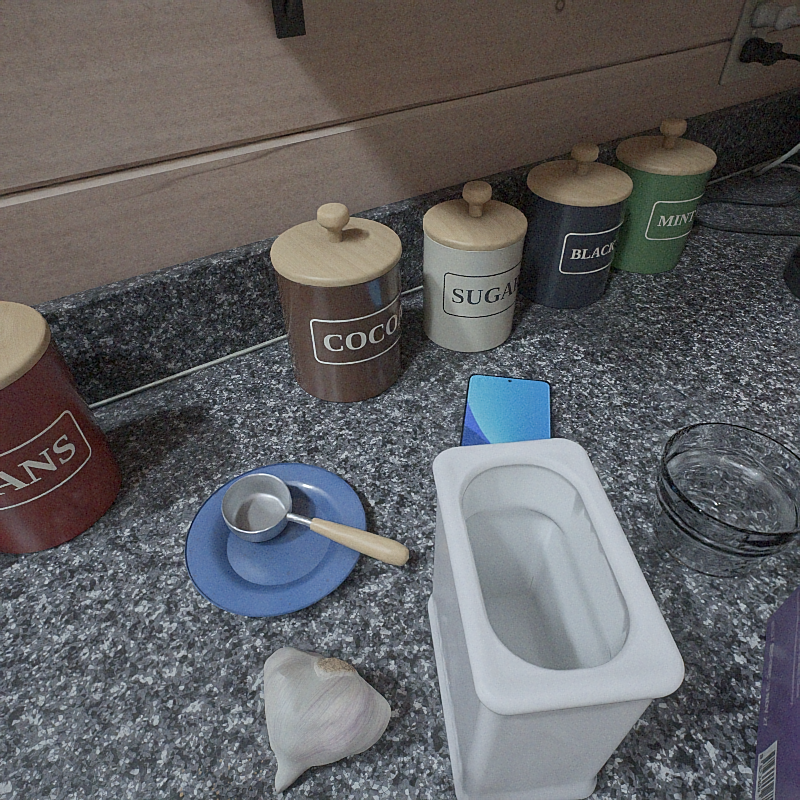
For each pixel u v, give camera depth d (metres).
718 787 0.293
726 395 0.510
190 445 0.475
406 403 0.509
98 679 0.337
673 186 0.593
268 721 0.280
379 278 0.438
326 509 0.416
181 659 0.345
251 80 0.450
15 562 0.396
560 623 0.310
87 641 0.354
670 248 0.643
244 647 0.350
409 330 0.590
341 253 0.442
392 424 0.490
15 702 0.328
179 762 0.305
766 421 0.486
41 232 0.430
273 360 0.557
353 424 0.490
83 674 0.340
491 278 0.505
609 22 0.608
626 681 0.194
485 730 0.214
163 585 0.381
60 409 0.365
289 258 0.442
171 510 0.426
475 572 0.226
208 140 0.458
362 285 0.433
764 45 0.724
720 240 0.722
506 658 0.201
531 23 0.557
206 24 0.412
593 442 0.471
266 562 0.388
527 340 0.574
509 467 0.274
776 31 0.778
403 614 0.364
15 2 0.352
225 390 0.525
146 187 0.452
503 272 0.506
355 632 0.356
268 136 0.485
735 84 0.786
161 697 0.329
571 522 0.274
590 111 0.667
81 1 0.368
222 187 0.485
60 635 0.357
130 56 0.399
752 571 0.383
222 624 0.361
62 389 0.367
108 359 0.494
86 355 0.481
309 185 0.527
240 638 0.354
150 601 0.373
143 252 0.480
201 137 0.453
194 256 0.506
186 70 0.422
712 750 0.306
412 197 0.592
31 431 0.349
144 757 0.307
